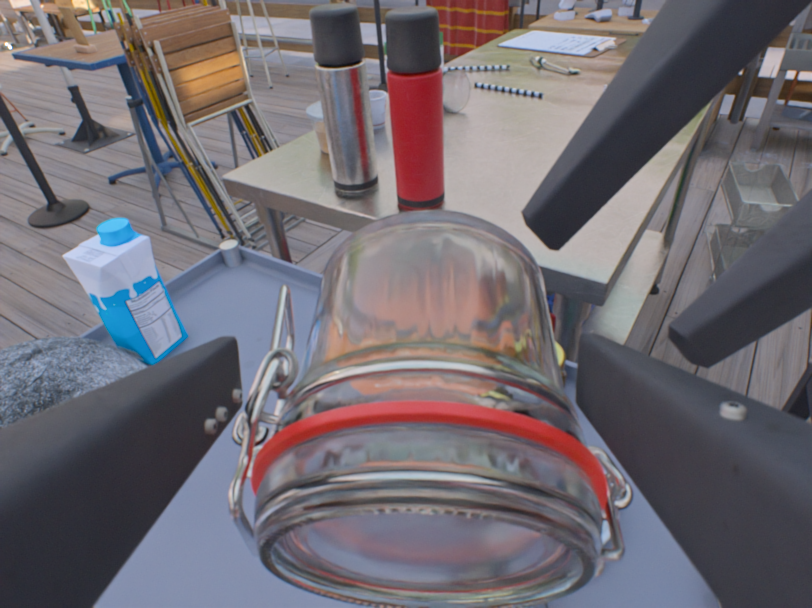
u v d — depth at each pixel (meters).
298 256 2.318
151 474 0.072
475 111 1.126
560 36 1.611
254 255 0.700
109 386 0.075
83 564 0.057
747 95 3.146
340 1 4.368
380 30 3.791
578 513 0.090
